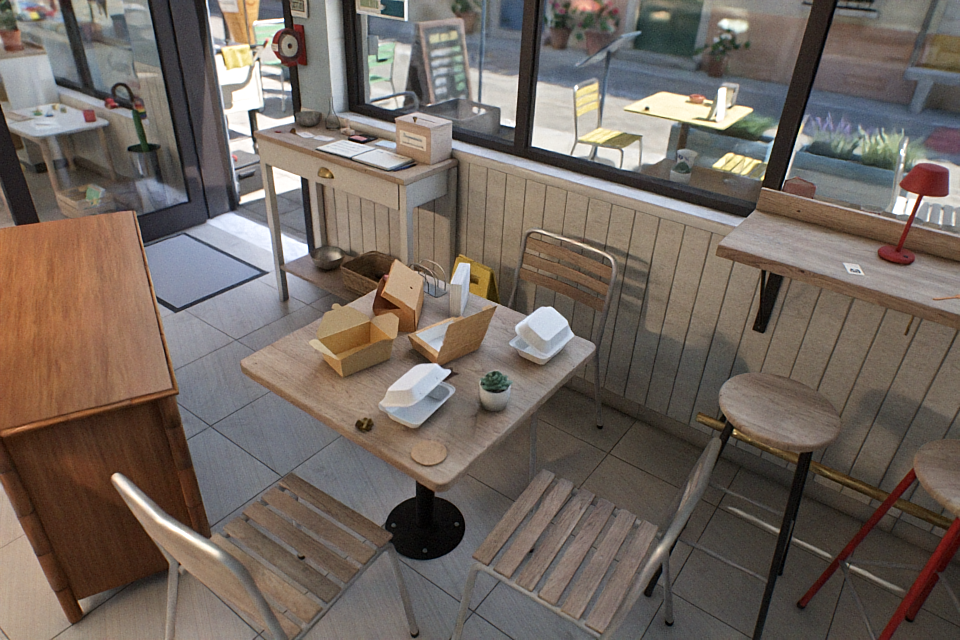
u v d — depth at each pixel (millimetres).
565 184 2578
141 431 1752
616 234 2536
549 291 2849
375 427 1624
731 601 2096
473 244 3004
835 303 2148
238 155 4868
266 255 4007
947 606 2114
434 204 3051
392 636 1945
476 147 2864
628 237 2510
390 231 3307
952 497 1495
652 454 2661
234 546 1681
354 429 1615
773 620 2045
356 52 3126
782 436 1650
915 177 1736
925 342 2033
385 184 2696
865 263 1834
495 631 1973
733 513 2413
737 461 2624
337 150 2845
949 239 1863
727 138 5167
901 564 1908
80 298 2031
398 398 1588
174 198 4497
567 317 2847
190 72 3966
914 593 1587
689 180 2652
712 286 2384
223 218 4446
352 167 2757
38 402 1609
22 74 4676
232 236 4213
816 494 2472
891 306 1693
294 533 1717
